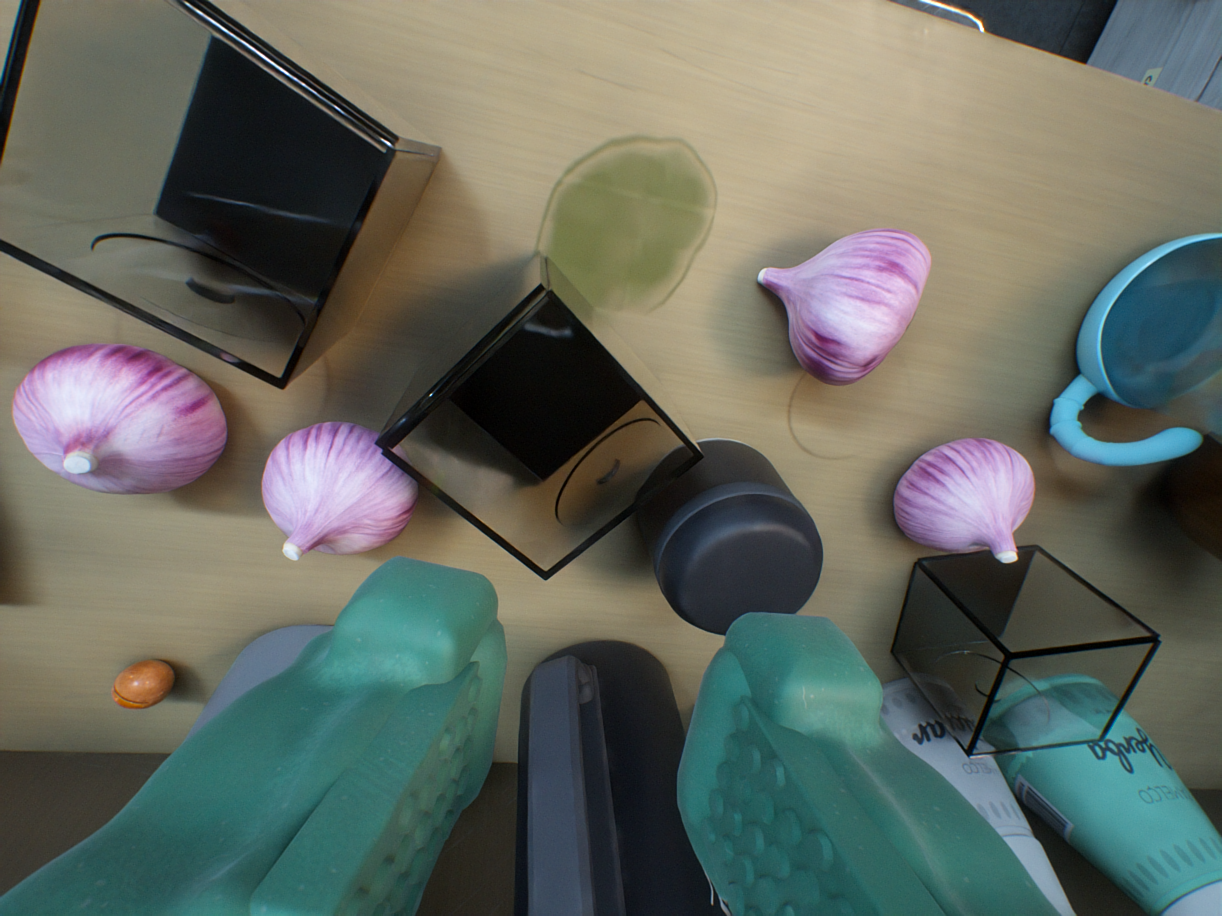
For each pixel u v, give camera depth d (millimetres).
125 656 305
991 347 270
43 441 203
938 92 216
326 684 57
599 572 311
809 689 61
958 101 218
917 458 297
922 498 276
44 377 200
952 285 253
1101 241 251
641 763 262
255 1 183
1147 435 306
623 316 245
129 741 335
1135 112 227
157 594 288
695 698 371
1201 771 484
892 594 344
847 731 62
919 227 239
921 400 280
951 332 264
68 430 197
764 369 264
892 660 374
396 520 243
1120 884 336
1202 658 407
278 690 55
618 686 299
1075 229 247
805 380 268
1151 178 240
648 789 251
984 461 265
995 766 341
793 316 223
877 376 271
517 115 205
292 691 55
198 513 269
